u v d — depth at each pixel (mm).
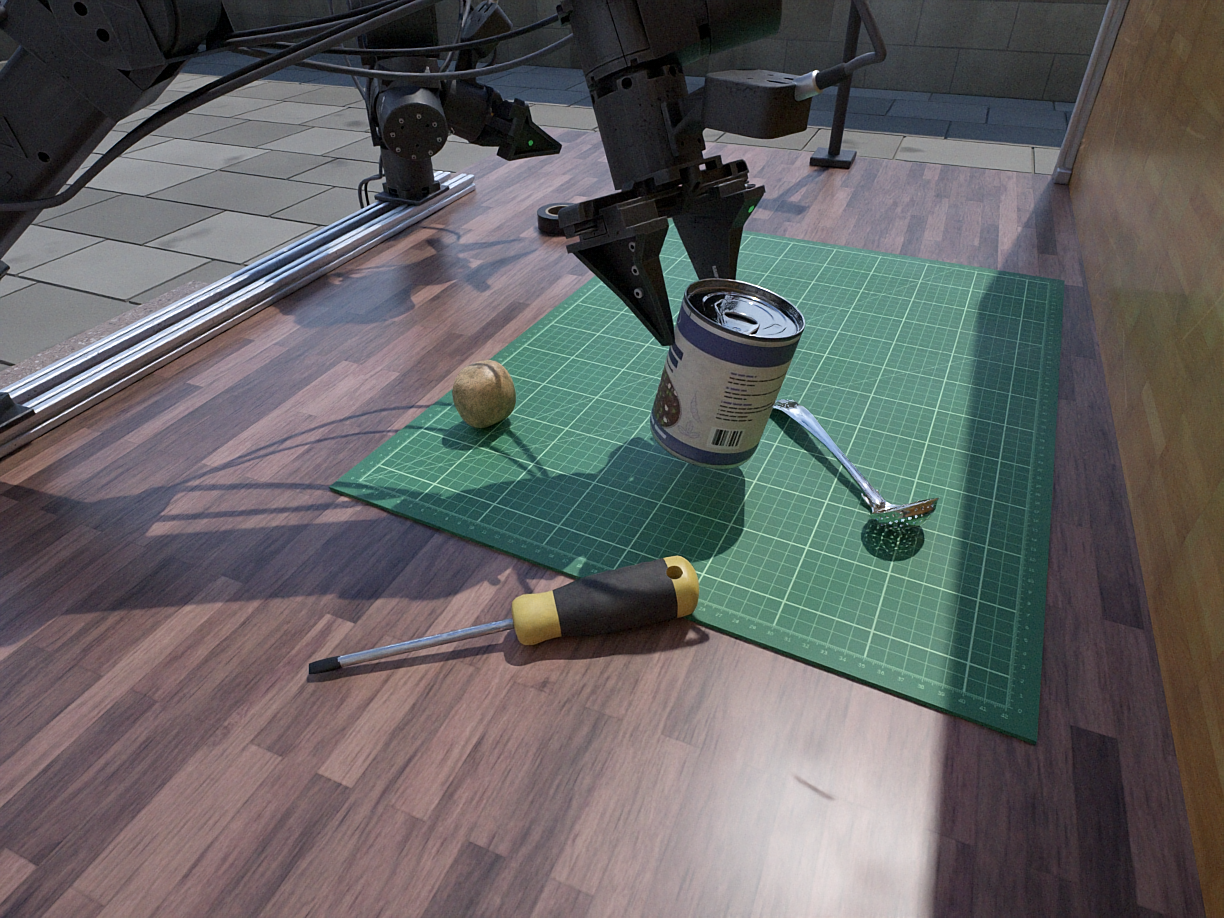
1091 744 366
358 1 679
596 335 706
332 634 428
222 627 433
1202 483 404
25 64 408
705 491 520
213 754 369
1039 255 852
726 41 433
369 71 533
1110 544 477
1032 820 337
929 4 4819
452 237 922
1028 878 317
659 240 433
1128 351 592
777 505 507
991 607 433
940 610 432
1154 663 404
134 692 398
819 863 323
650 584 412
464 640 423
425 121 713
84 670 410
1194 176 536
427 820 341
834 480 528
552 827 337
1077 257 846
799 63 5305
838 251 861
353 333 723
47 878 322
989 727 373
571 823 339
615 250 462
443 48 526
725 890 315
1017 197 1012
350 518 507
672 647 417
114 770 362
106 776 360
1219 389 412
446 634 410
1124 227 695
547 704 389
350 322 742
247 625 434
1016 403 603
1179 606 396
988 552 469
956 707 380
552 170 1139
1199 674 358
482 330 724
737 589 447
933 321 719
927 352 671
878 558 466
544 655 414
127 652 419
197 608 445
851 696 390
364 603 446
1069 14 4567
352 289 804
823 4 5052
